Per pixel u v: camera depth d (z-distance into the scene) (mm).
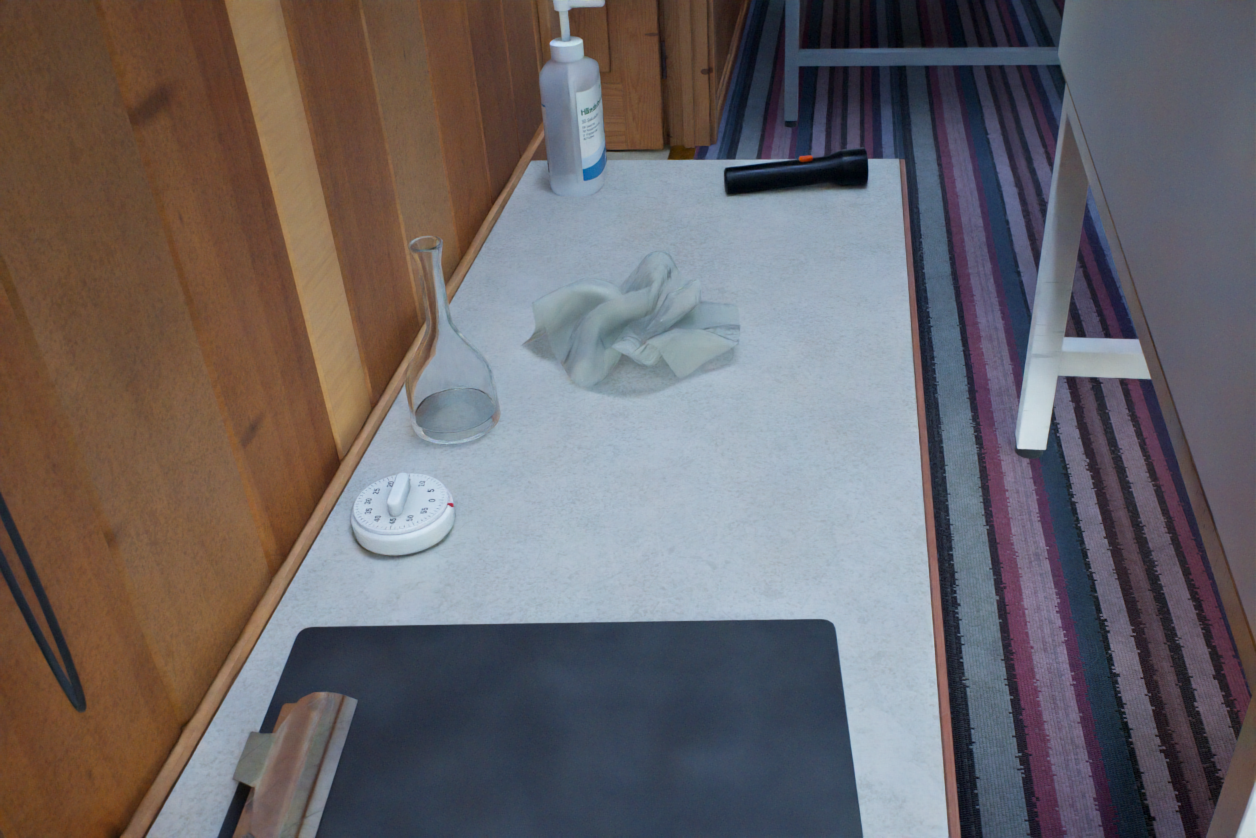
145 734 670
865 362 964
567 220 1226
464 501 847
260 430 792
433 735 668
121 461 638
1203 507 1010
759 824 605
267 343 798
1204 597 1864
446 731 669
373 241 975
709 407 925
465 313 1076
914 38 4231
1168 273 1102
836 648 702
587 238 1188
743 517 812
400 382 1028
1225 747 1628
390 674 709
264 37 780
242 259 760
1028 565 1950
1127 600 1869
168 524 686
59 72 577
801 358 975
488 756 653
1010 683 1746
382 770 650
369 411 978
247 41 758
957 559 1973
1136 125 1266
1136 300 1295
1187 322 1029
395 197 1025
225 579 753
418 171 1074
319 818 625
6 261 545
